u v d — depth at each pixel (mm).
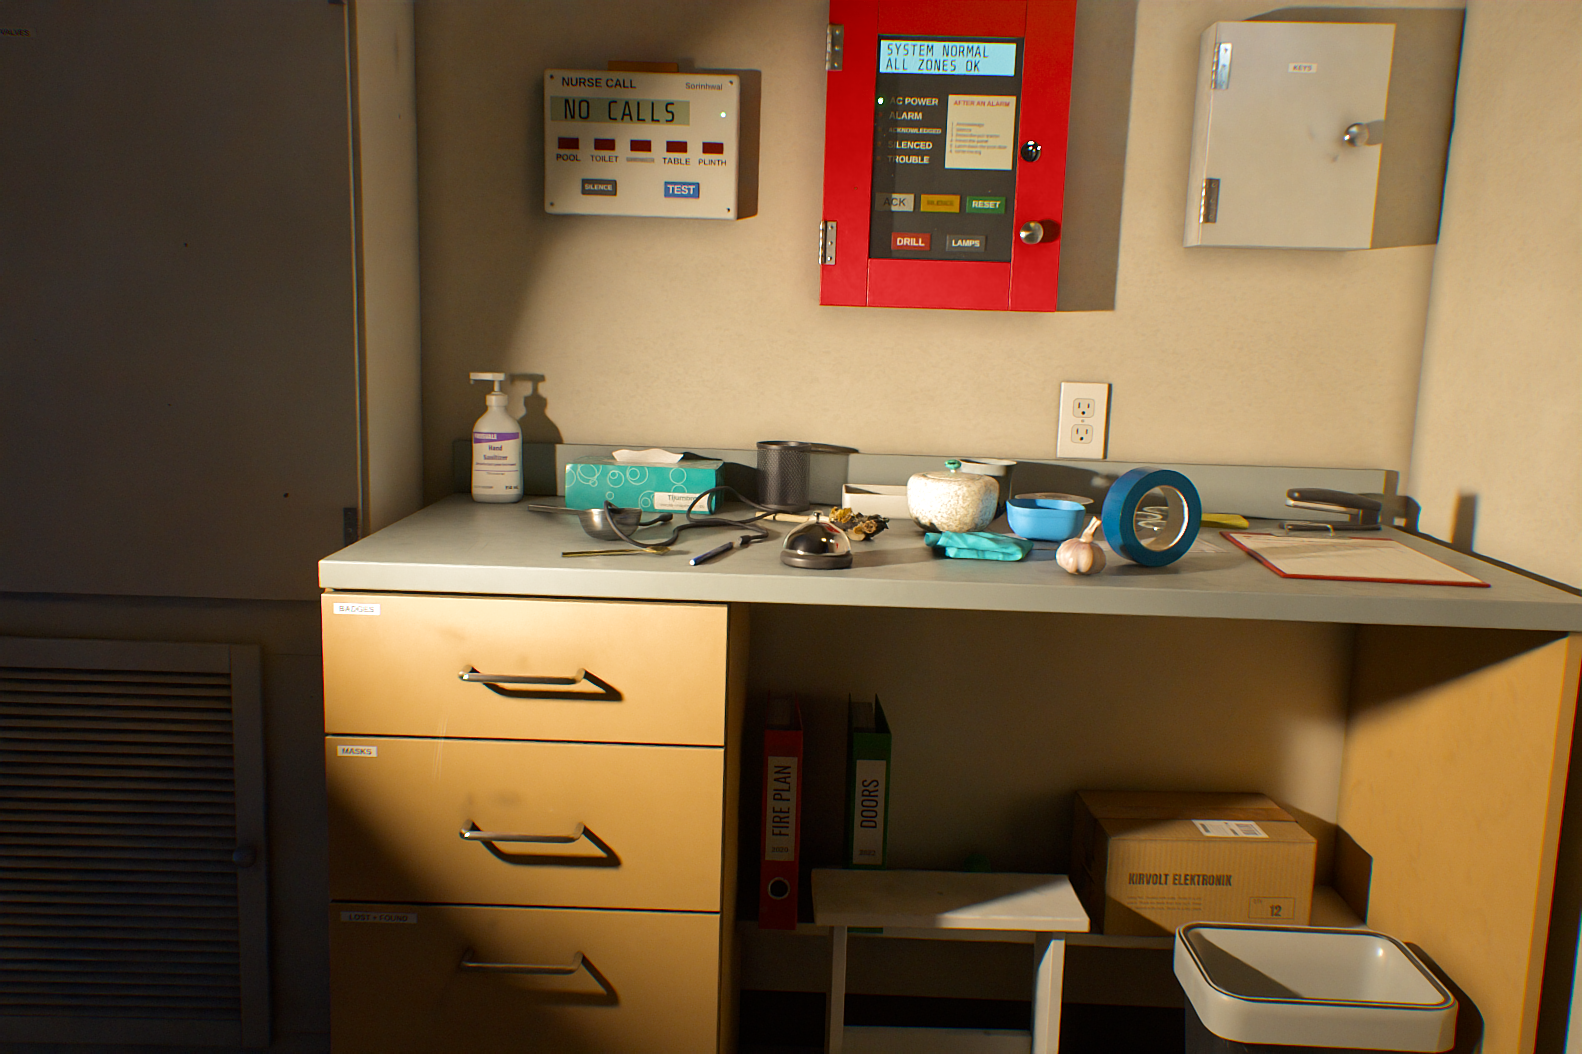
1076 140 1962
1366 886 1998
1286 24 1852
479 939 1562
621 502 1914
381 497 1861
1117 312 2001
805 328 2013
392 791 1534
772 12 1940
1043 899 1800
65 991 1923
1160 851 1908
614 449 2032
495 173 1984
